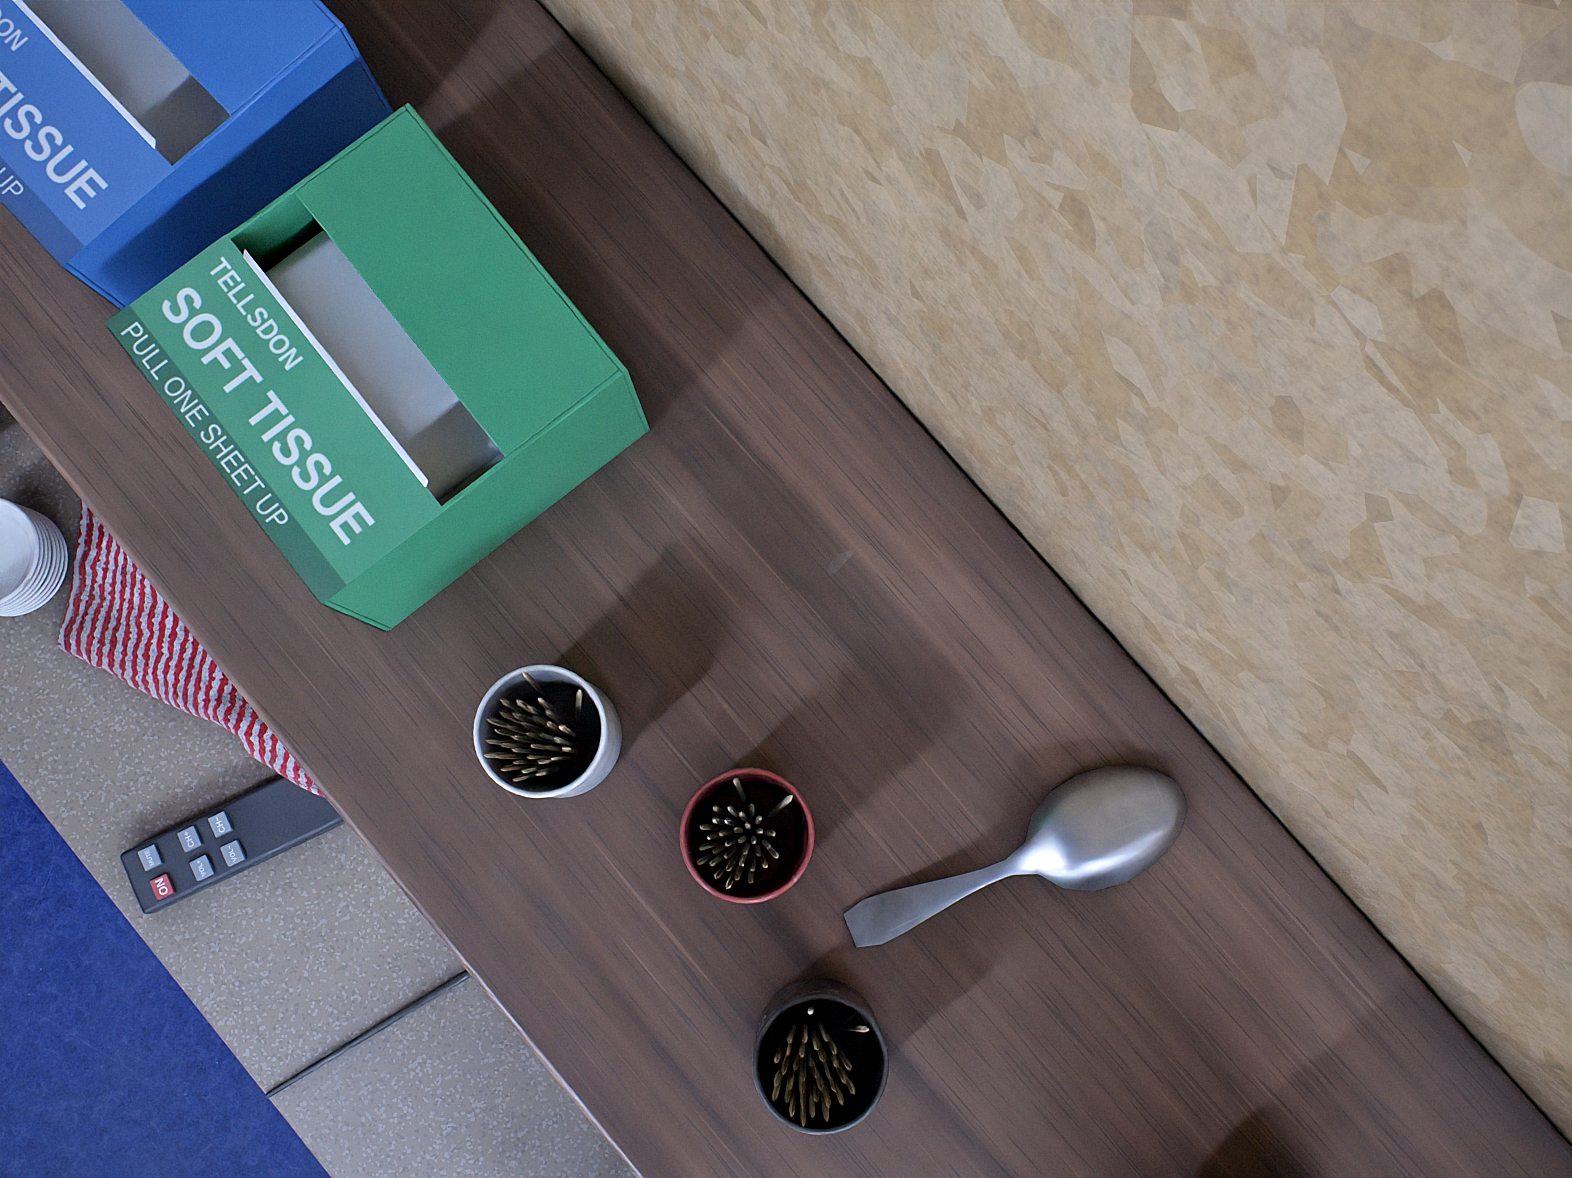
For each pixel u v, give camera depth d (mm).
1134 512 474
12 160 536
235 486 520
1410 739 417
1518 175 222
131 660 1088
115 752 1096
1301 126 258
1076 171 339
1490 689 353
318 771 590
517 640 598
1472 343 261
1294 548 389
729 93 513
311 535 518
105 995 1893
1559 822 374
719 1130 572
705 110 551
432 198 535
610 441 586
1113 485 472
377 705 594
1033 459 523
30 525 1053
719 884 547
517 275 532
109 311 617
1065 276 387
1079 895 585
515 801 589
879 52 383
